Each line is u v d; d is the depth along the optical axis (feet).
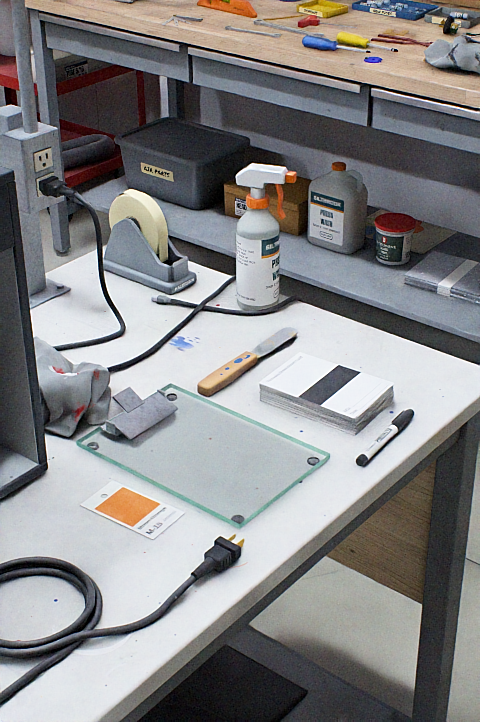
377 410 5.025
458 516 5.623
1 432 4.725
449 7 10.890
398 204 12.881
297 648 7.922
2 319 4.382
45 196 5.674
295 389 5.061
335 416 4.938
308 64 9.875
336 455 4.794
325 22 10.748
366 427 4.970
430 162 12.387
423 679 6.258
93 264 6.373
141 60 11.262
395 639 7.988
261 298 5.823
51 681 3.731
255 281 5.774
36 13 11.893
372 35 10.347
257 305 5.842
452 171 12.256
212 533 4.365
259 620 8.160
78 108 15.650
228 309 5.853
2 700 3.644
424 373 5.349
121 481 4.653
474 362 11.185
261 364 5.432
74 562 4.230
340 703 6.640
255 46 10.164
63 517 4.457
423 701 6.332
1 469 4.614
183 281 6.078
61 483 4.645
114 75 13.728
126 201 6.058
